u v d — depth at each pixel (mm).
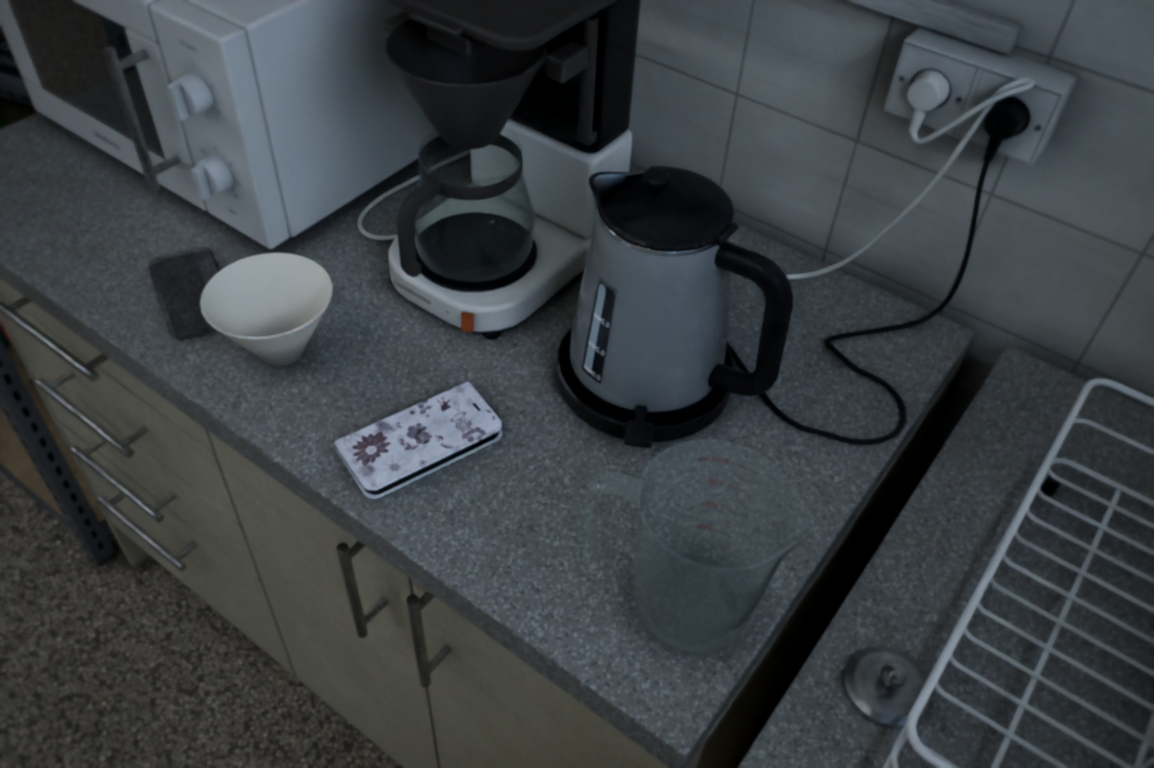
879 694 764
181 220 1155
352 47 1055
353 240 1141
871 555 1425
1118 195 915
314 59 1019
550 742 1012
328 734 1649
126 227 1142
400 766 1616
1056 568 861
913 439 1062
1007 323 1065
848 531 947
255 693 1695
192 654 1740
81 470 1648
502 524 872
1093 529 891
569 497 895
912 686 769
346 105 1088
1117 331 993
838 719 757
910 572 852
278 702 1685
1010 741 750
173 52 980
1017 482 926
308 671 1481
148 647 1747
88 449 1409
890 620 819
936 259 1074
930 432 1222
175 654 1739
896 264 1109
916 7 913
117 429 1353
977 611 828
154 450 1297
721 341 918
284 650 1498
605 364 908
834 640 804
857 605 828
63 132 1273
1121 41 839
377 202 1189
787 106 1078
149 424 1241
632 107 1214
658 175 834
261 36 950
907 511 898
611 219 827
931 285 1097
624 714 758
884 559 861
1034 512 902
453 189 948
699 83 1132
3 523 1917
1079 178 928
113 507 1486
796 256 1149
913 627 815
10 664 1715
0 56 1728
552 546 858
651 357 883
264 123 1006
